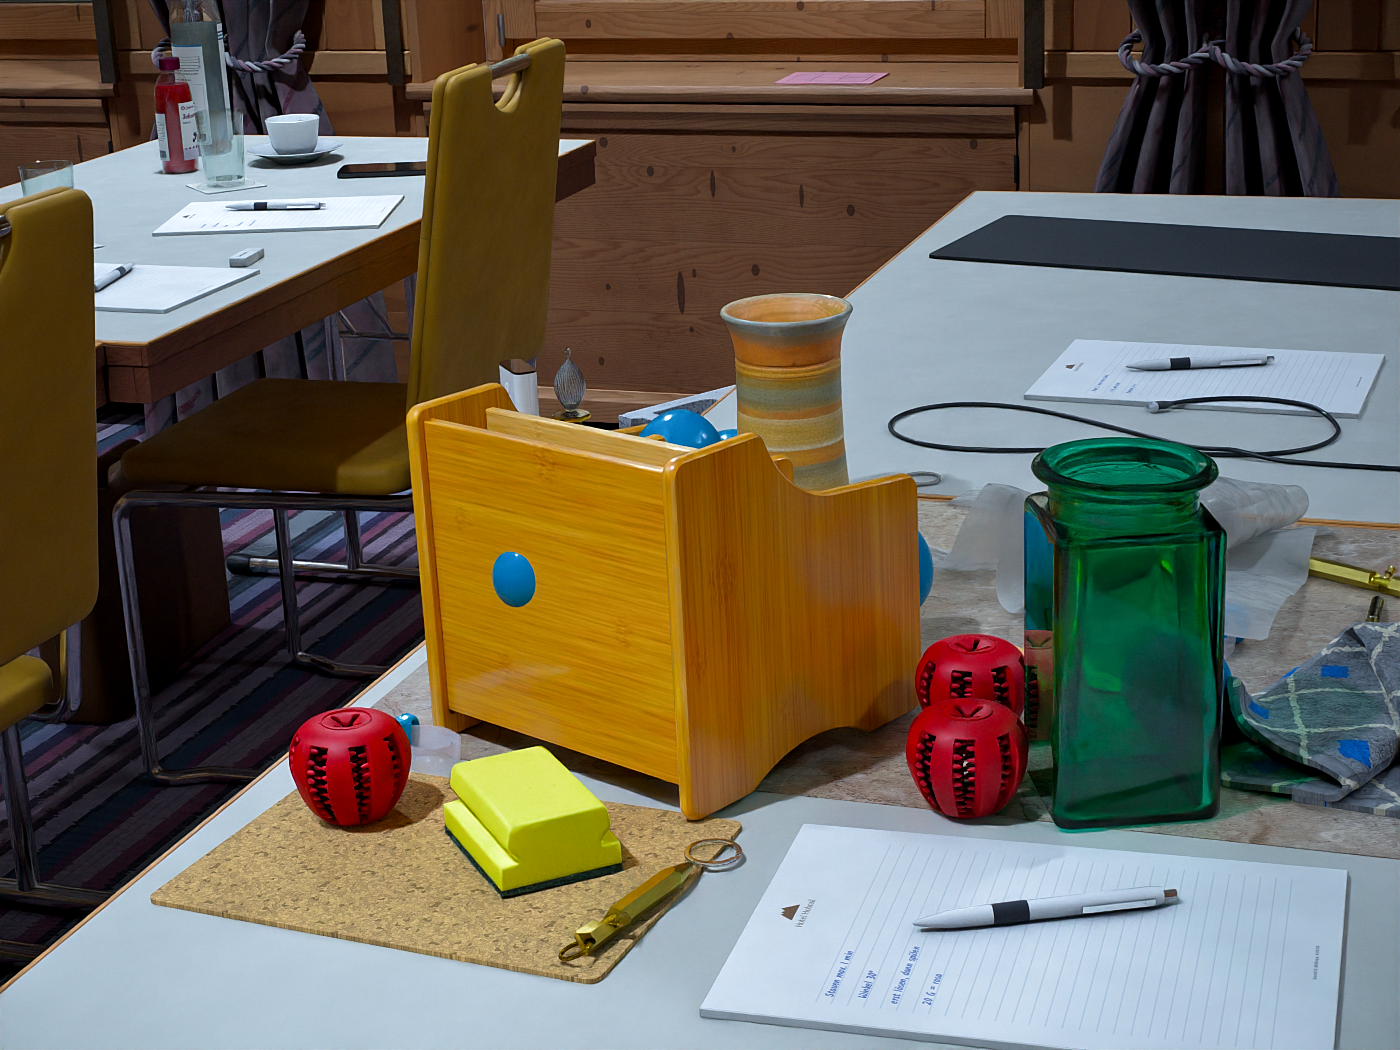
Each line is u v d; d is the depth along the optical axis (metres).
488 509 1.417
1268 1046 1.105
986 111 4.204
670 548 1.310
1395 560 1.735
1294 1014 1.131
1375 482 1.913
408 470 3.055
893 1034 1.135
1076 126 4.174
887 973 1.185
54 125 4.858
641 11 4.665
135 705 3.235
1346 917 1.230
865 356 2.364
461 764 1.353
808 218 4.389
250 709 3.511
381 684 1.592
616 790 1.416
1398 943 1.202
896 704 1.487
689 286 4.509
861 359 2.353
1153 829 1.334
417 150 3.681
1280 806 1.355
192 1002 1.197
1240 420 2.096
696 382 4.565
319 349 4.637
